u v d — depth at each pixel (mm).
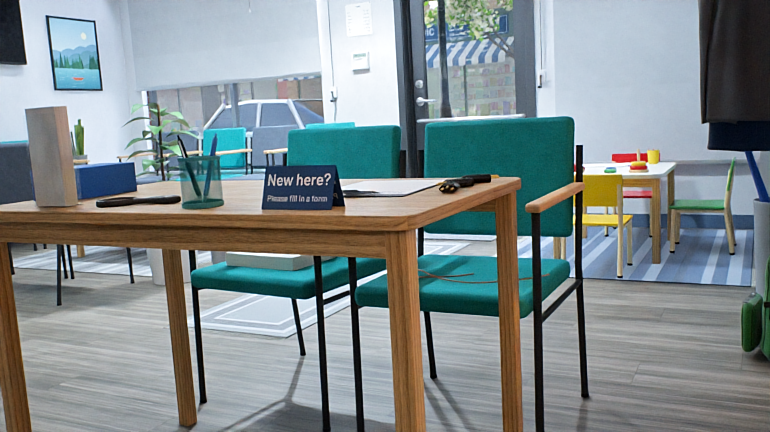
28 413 1724
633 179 4031
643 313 3126
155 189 1903
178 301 2163
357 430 2047
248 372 2664
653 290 3497
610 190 3722
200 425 2215
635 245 4590
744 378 2343
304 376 2589
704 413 2100
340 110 6264
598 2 5138
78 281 4477
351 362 2709
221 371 2691
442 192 1421
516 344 1693
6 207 1641
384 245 1190
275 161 6437
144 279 4426
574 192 2014
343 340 2984
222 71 6721
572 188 2007
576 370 2498
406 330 1182
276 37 6397
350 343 2939
